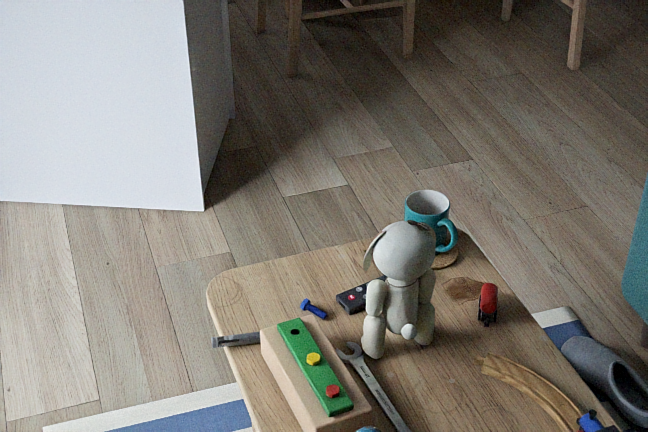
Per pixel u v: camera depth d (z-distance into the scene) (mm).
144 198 2534
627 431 1929
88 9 2220
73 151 2464
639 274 1990
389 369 1489
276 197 2595
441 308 1602
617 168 2704
